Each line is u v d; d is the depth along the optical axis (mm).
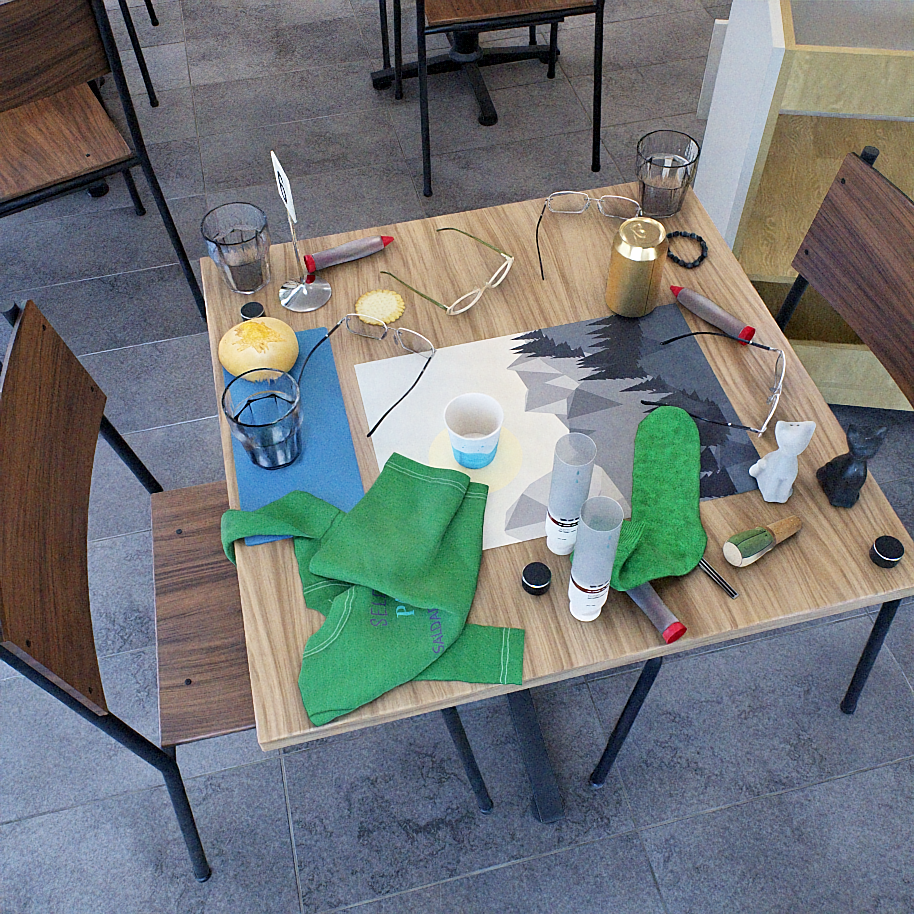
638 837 1561
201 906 1512
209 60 2989
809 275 1416
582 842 1558
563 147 2680
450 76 2906
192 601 1332
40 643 950
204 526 1407
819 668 1730
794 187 1925
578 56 2956
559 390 1151
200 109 2830
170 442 2077
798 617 973
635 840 1558
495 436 1044
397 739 1668
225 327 1228
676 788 1607
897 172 1947
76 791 1626
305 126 2767
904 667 1727
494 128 2741
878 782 1605
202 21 3131
